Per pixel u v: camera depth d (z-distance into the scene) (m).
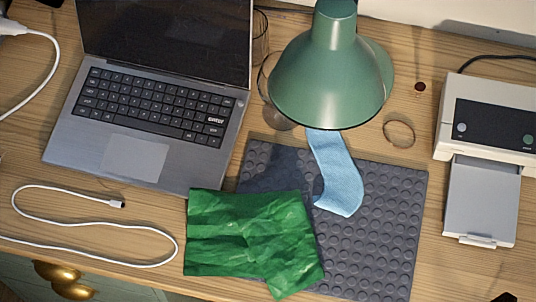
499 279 1.262
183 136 1.380
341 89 0.971
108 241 1.318
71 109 1.414
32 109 1.432
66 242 1.320
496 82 1.342
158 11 1.323
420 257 1.284
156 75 1.437
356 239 1.297
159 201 1.345
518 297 1.247
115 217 1.335
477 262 1.276
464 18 1.418
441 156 1.338
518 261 1.273
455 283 1.262
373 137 1.380
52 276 1.436
